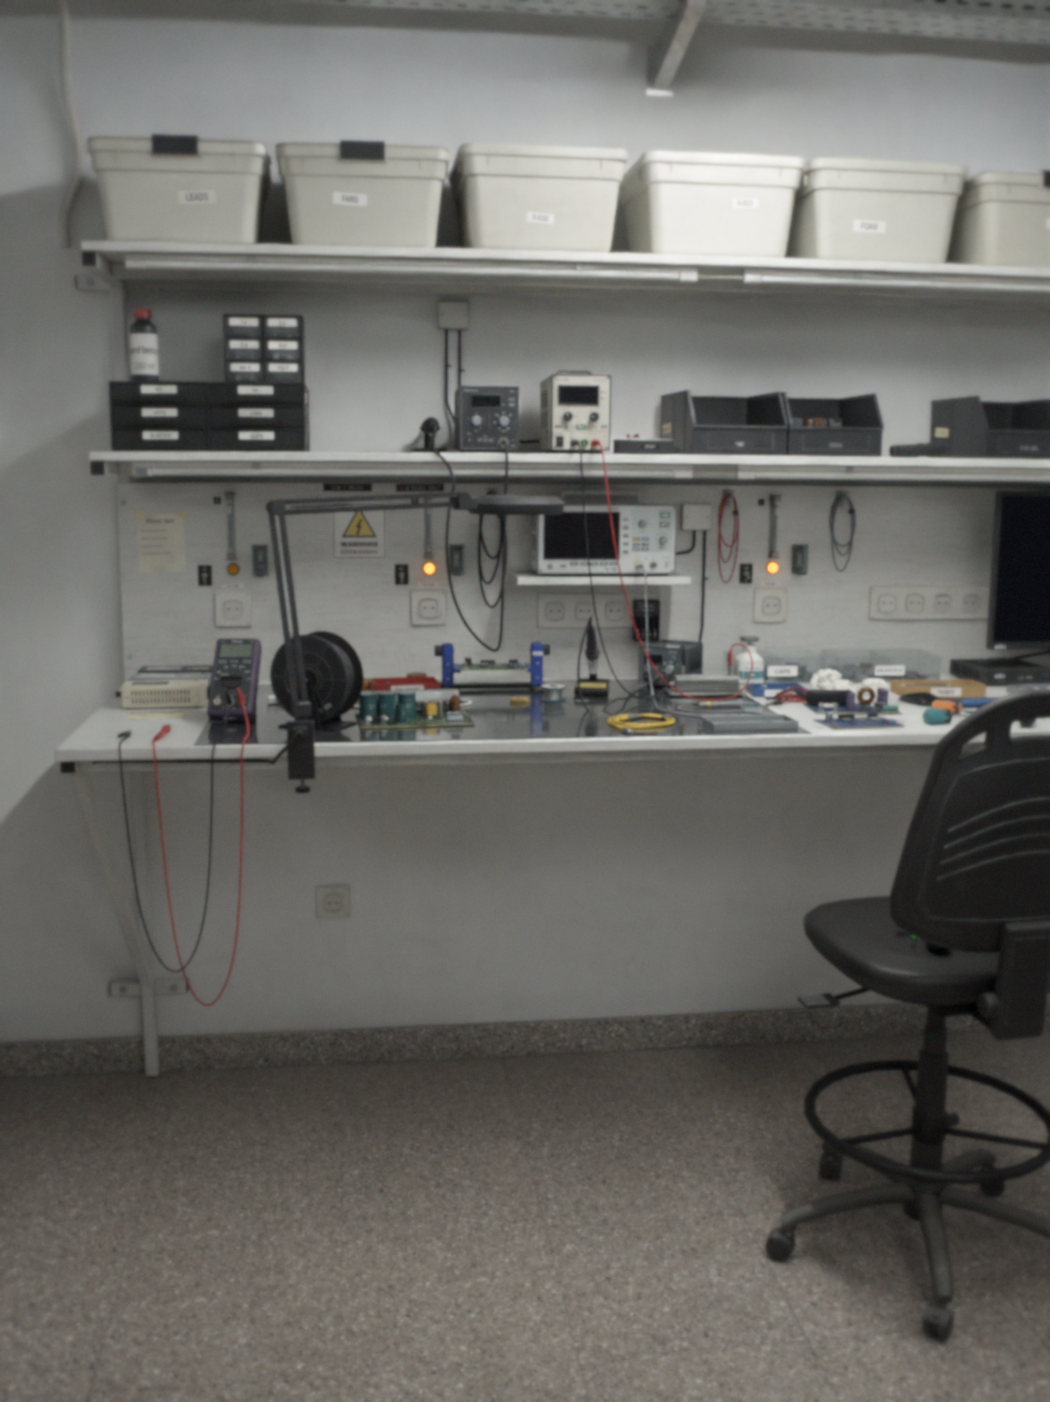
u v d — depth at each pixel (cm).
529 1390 213.8
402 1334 227.8
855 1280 243.7
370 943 329.5
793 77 306.4
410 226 270.5
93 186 291.6
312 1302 236.4
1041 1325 230.1
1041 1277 244.2
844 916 249.0
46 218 291.5
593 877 333.8
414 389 307.9
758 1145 293.5
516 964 335.2
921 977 222.1
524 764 326.6
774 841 338.2
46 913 318.1
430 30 294.8
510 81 298.8
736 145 307.5
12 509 301.3
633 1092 318.6
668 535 296.9
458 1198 271.3
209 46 289.6
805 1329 229.5
